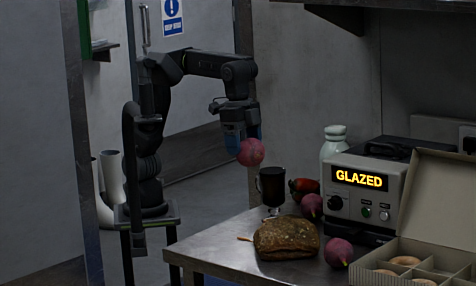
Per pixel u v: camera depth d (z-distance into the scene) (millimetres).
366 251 2383
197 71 2435
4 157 3690
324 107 3033
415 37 2749
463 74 2675
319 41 2981
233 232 2570
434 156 2296
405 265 2240
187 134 6068
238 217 2685
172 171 6008
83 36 4078
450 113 2735
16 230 3782
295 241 2343
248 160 2287
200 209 5523
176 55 2466
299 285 2204
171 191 5882
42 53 3745
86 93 5371
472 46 2633
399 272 2177
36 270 3883
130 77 5616
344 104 2978
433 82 2747
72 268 4017
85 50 4098
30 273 3863
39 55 3736
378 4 2418
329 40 2955
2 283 3768
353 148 2524
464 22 2631
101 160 5371
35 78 3739
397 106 2850
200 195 5775
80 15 4048
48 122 3818
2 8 3577
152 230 5222
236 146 2276
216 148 6301
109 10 5415
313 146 3102
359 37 2879
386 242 2361
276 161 3223
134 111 2261
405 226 2283
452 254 2194
